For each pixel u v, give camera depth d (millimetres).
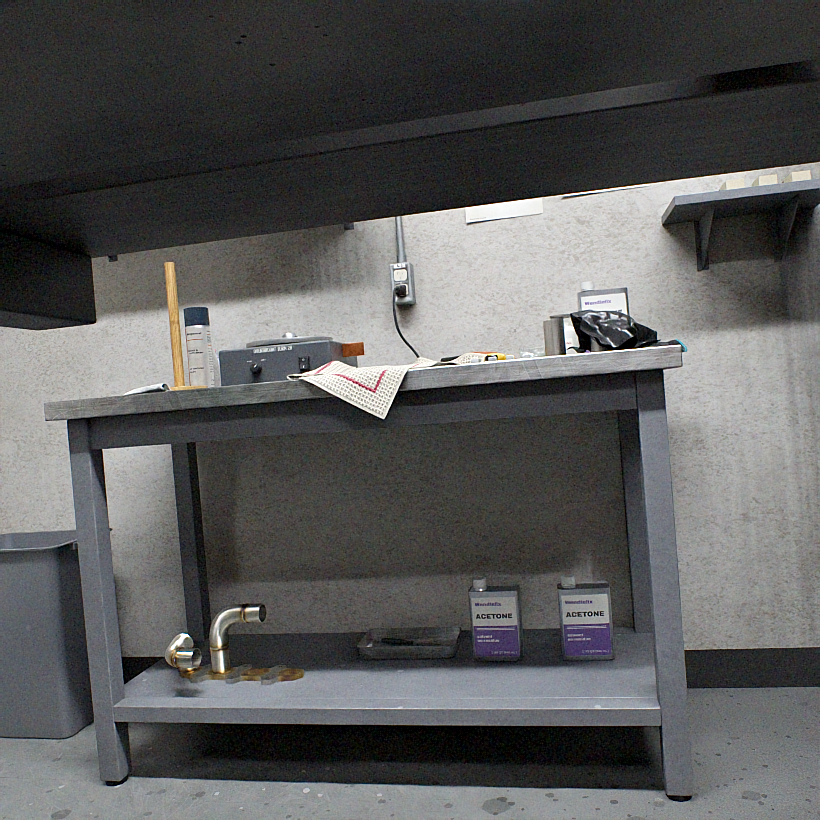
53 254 380
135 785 1583
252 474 2064
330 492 2021
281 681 1647
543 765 1531
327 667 1714
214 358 2077
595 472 1880
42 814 1488
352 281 1992
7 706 1868
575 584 1667
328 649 1842
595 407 1371
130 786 1580
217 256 2067
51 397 2184
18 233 357
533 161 313
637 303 1848
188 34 185
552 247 1886
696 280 1819
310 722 1489
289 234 2023
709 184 1807
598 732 1656
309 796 1483
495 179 335
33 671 1844
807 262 1768
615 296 1694
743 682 1823
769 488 1799
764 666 1812
